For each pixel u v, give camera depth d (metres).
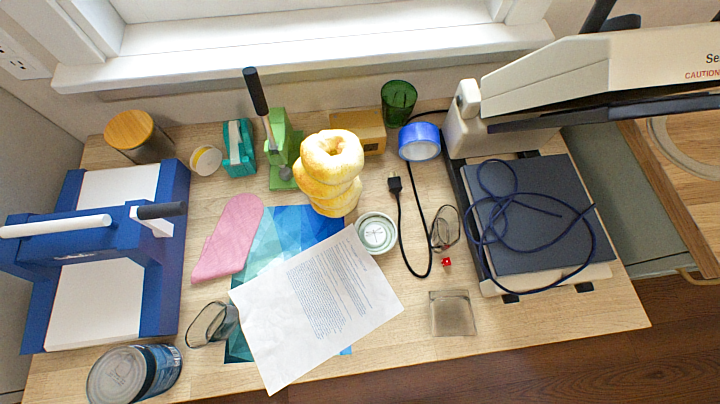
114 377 0.471
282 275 0.639
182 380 0.564
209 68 0.578
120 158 0.746
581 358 1.264
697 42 0.275
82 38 0.532
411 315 0.611
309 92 0.746
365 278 0.638
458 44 0.609
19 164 0.629
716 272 0.510
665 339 1.294
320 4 0.638
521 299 0.625
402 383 1.223
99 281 0.572
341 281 0.635
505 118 0.619
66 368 0.570
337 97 0.775
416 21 0.634
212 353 0.582
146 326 0.538
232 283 0.632
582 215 0.572
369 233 0.668
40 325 0.535
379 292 0.628
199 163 0.676
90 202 0.634
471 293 0.629
